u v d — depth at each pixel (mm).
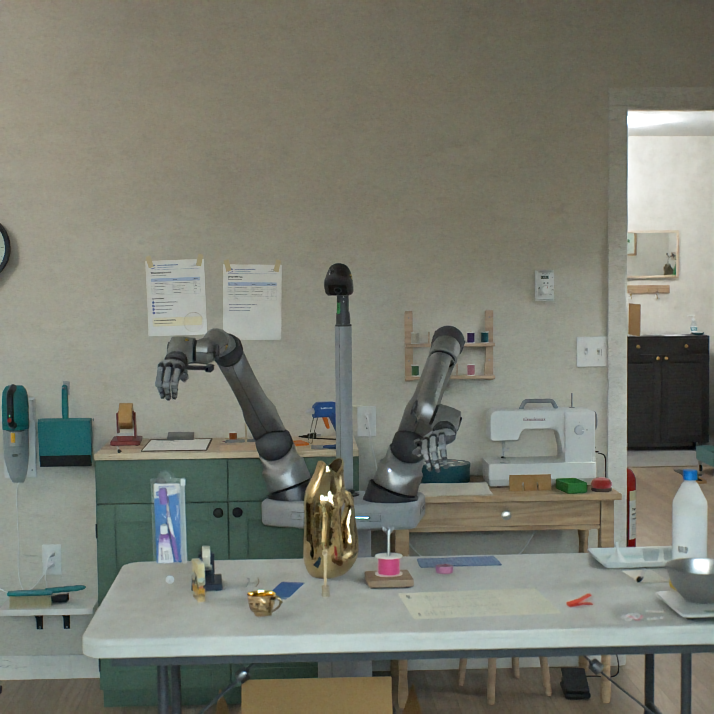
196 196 4894
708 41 4943
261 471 4549
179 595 3194
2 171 4856
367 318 4952
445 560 3533
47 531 4949
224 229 4906
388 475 4007
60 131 4856
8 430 4821
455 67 4906
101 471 4524
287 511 4027
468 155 4930
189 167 4886
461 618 2958
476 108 4920
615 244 4962
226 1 4852
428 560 3534
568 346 4994
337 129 4901
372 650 2846
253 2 4857
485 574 3380
